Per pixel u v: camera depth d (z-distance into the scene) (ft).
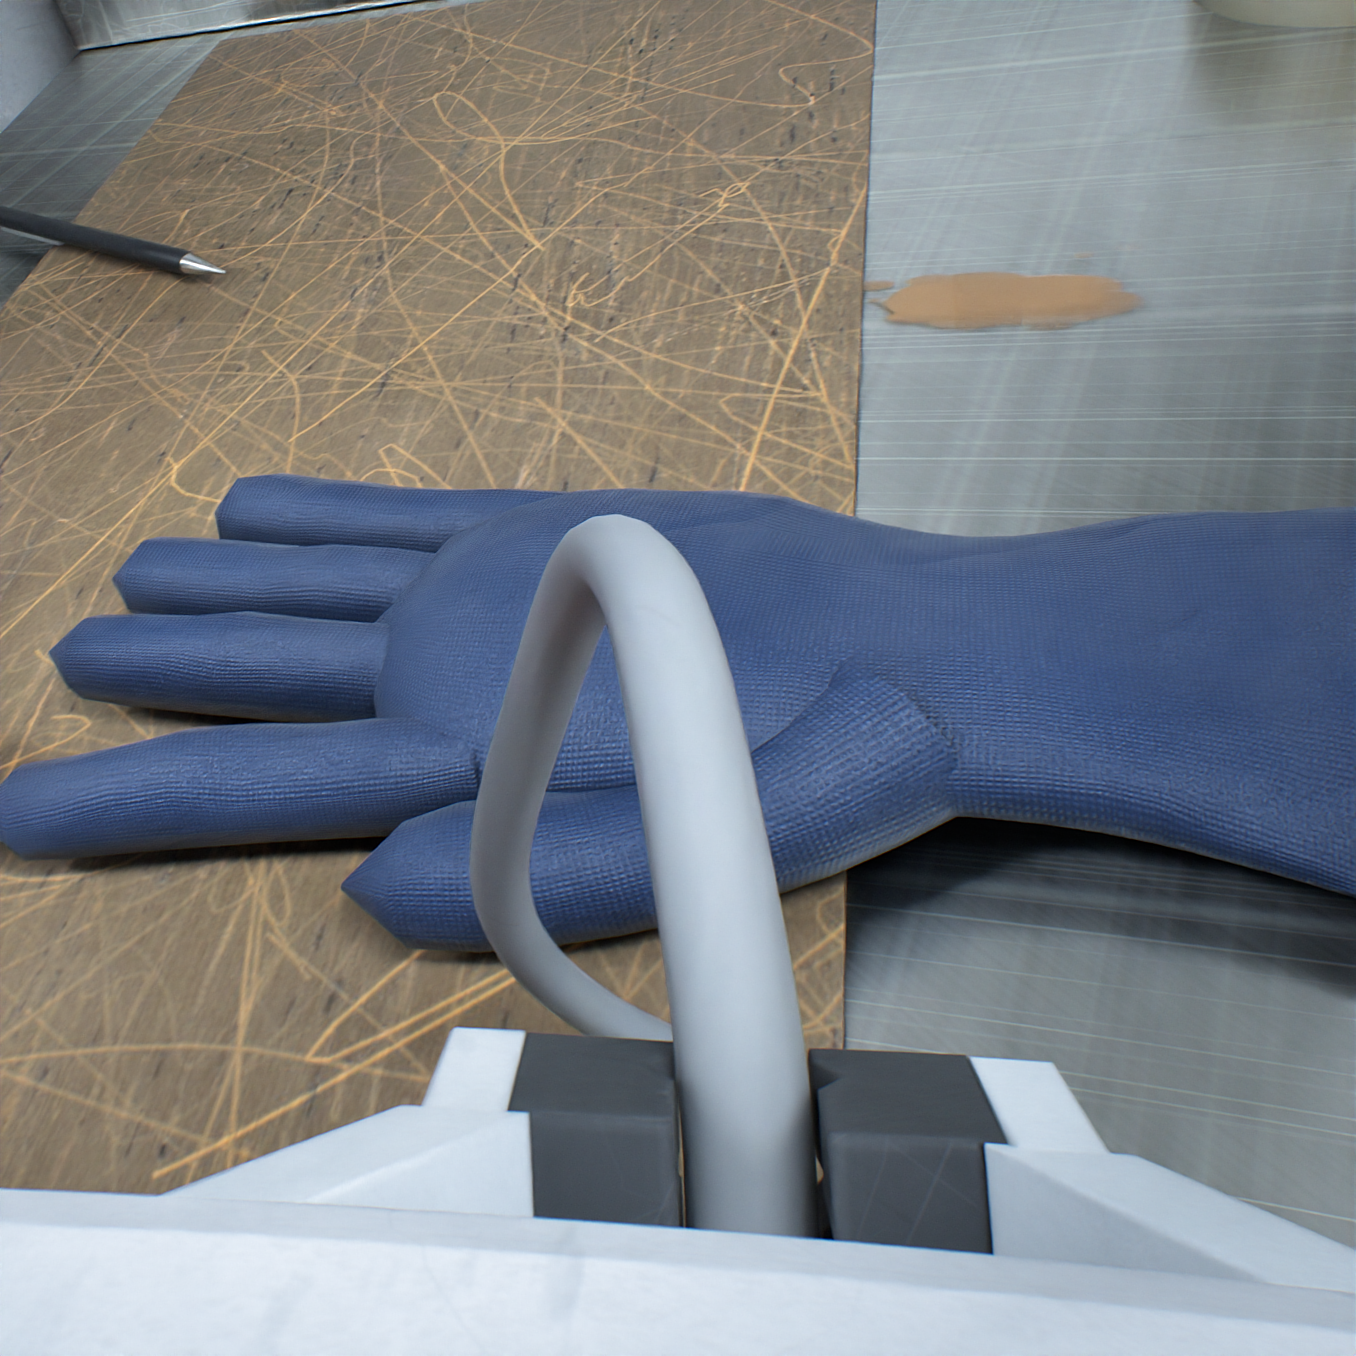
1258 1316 0.214
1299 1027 0.946
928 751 1.032
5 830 1.197
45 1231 0.235
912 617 1.111
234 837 1.169
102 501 1.659
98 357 1.920
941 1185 0.331
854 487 1.406
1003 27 2.106
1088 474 1.362
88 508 1.654
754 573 1.167
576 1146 0.343
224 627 1.278
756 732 1.059
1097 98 1.892
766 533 1.222
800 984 1.023
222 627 1.278
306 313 1.891
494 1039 0.385
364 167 2.195
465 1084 0.358
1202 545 1.142
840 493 1.401
